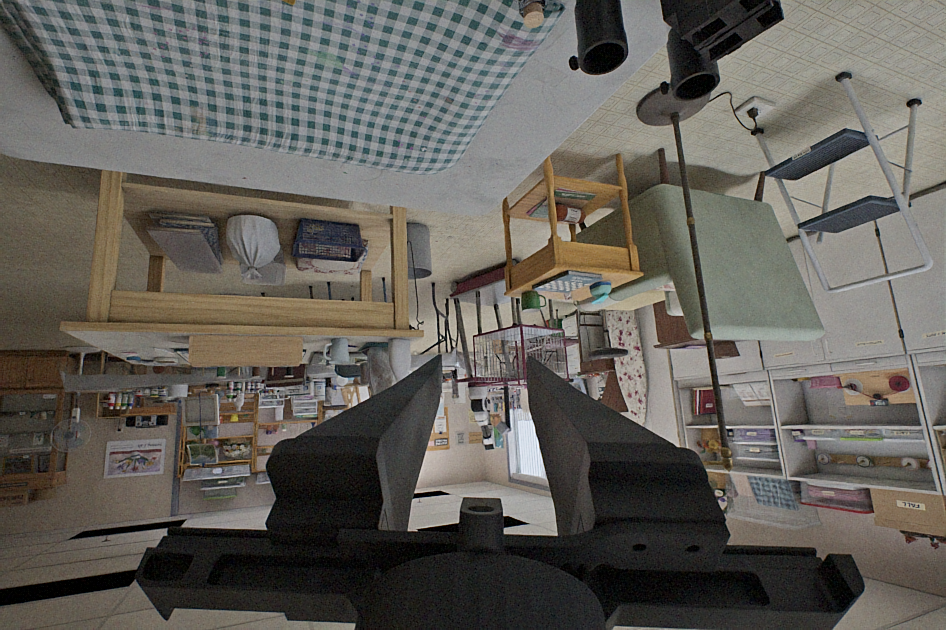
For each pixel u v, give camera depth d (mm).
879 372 2865
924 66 1656
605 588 116
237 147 670
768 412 3780
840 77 1665
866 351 2860
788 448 3354
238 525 5822
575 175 2299
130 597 3472
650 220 2080
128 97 527
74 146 648
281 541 122
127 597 3476
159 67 502
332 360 1836
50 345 5904
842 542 3284
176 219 1863
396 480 137
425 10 446
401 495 143
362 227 2120
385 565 122
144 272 3380
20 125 599
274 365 1748
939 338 2550
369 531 112
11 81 525
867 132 1654
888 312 2763
